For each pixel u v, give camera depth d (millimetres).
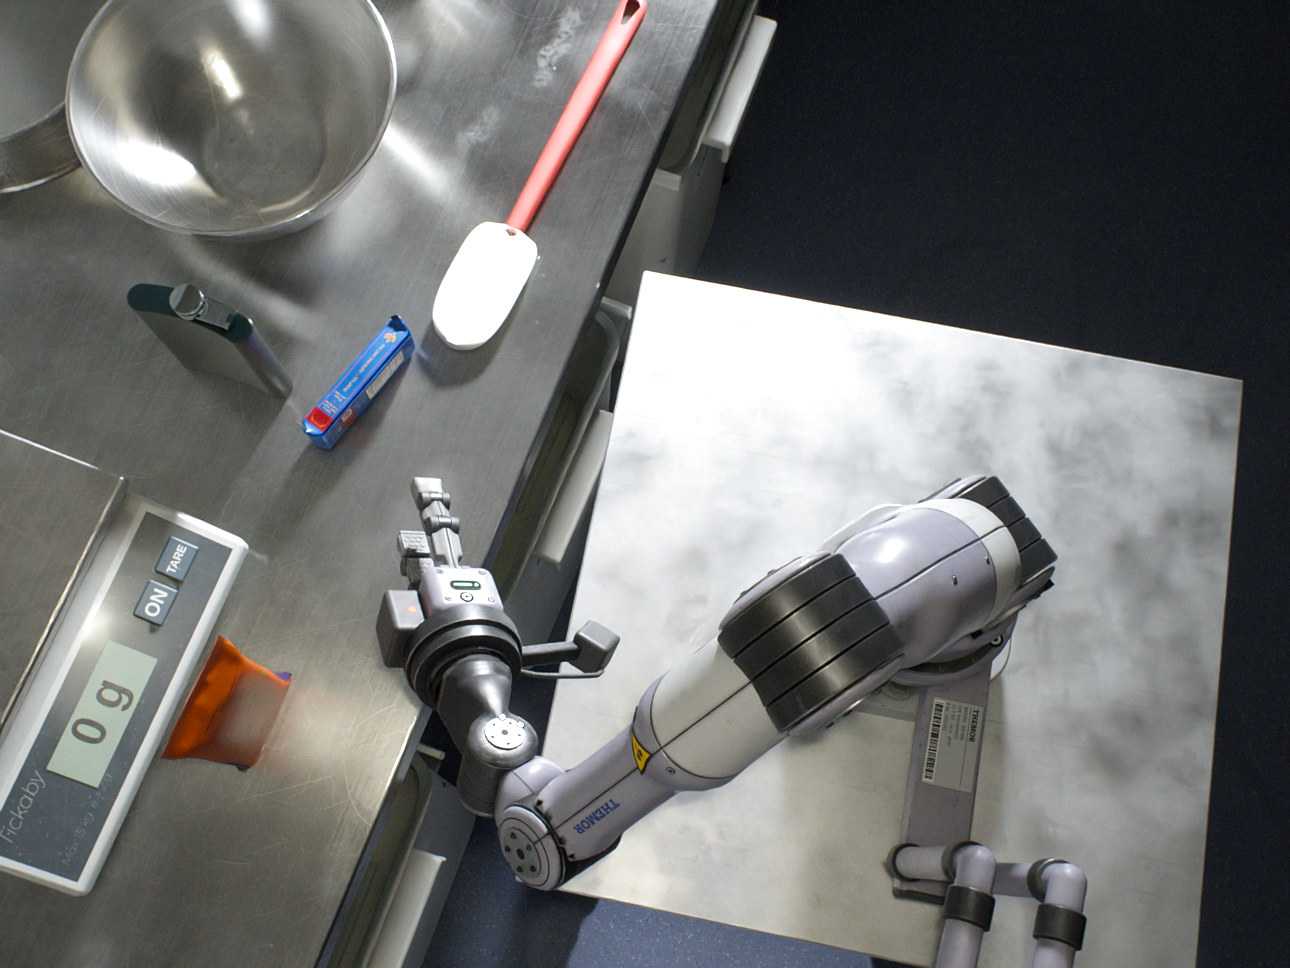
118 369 1024
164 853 928
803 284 2013
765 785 918
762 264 2022
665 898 898
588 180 1064
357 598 975
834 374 997
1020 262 2020
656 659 941
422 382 1019
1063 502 969
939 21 2132
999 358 999
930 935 891
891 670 528
